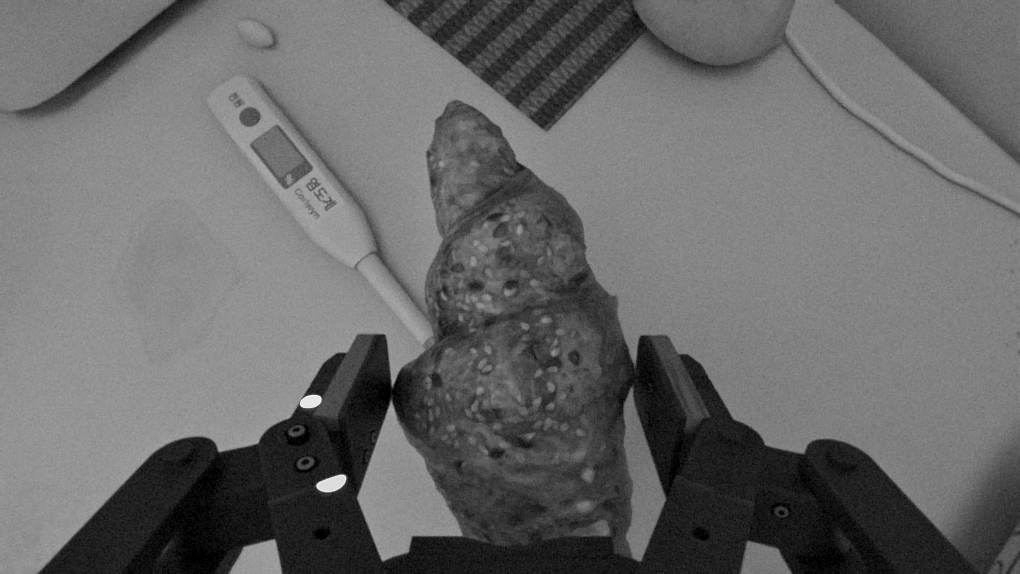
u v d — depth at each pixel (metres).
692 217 0.300
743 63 0.322
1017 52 0.287
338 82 0.315
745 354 0.284
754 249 0.296
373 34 0.322
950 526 0.266
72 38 0.279
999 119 0.319
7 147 0.303
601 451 0.127
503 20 0.320
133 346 0.279
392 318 0.285
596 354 0.125
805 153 0.310
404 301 0.273
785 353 0.284
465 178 0.138
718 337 0.285
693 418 0.107
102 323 0.282
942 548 0.077
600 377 0.126
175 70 0.315
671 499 0.080
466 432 0.121
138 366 0.277
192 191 0.299
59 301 0.284
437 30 0.318
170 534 0.083
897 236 0.299
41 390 0.274
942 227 0.301
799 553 0.098
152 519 0.081
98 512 0.082
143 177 0.300
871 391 0.280
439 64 0.318
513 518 0.124
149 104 0.310
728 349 0.284
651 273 0.292
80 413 0.272
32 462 0.266
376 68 0.317
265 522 0.098
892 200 0.304
